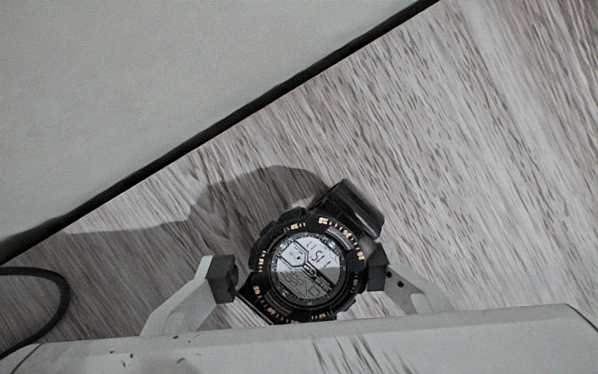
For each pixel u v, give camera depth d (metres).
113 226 0.185
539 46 0.173
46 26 0.067
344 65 0.175
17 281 0.189
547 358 0.077
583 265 0.187
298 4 0.118
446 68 0.175
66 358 0.085
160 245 0.187
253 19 0.111
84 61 0.084
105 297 0.190
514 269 0.188
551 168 0.181
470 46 0.173
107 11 0.072
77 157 0.138
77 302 0.191
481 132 0.179
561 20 0.172
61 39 0.073
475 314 0.090
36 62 0.075
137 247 0.187
